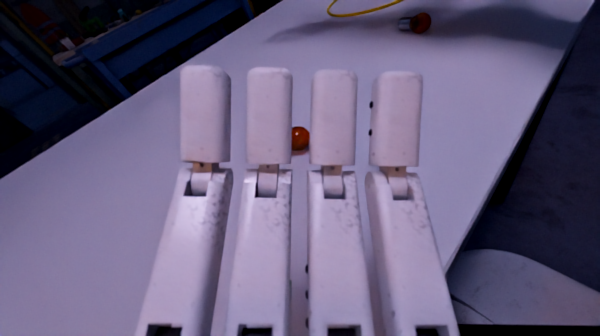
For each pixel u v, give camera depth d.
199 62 0.589
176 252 0.060
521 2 0.272
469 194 0.143
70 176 0.372
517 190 0.898
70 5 4.256
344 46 0.356
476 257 0.476
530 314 0.396
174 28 1.149
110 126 0.478
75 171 0.379
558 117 1.046
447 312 0.055
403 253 0.061
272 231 0.063
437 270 0.060
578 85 1.124
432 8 0.342
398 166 0.071
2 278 0.247
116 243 0.224
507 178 0.787
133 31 1.026
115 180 0.311
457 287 0.453
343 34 0.390
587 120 0.992
